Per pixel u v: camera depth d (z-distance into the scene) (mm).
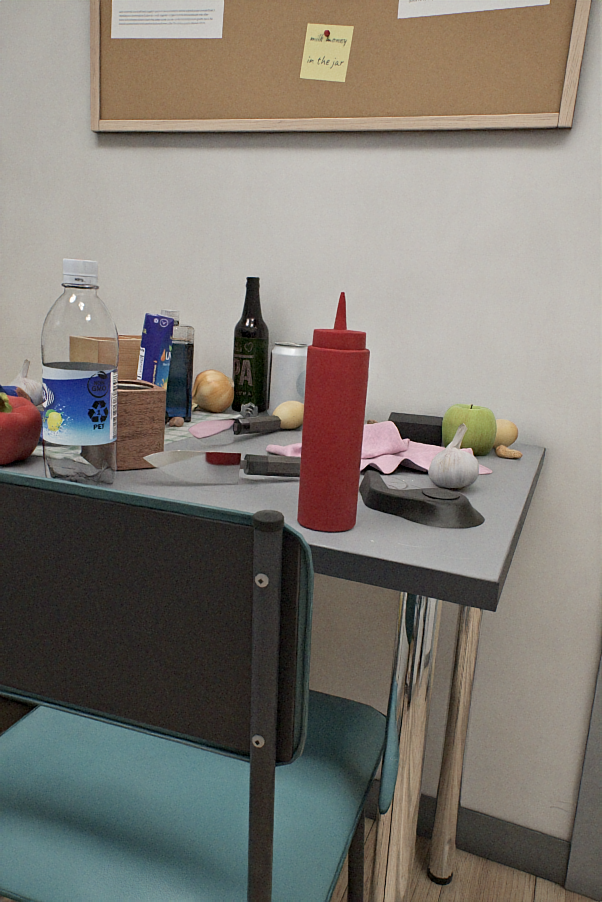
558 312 1079
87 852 618
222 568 485
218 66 1190
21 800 669
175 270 1298
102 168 1314
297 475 805
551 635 1168
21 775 699
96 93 1272
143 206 1298
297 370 1145
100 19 1251
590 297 1060
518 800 1239
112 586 520
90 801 670
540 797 1223
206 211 1255
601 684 1141
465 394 1149
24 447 789
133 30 1232
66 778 697
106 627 533
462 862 1261
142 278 1325
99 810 660
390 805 692
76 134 1321
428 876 1224
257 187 1214
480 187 1088
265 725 488
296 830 654
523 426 1126
